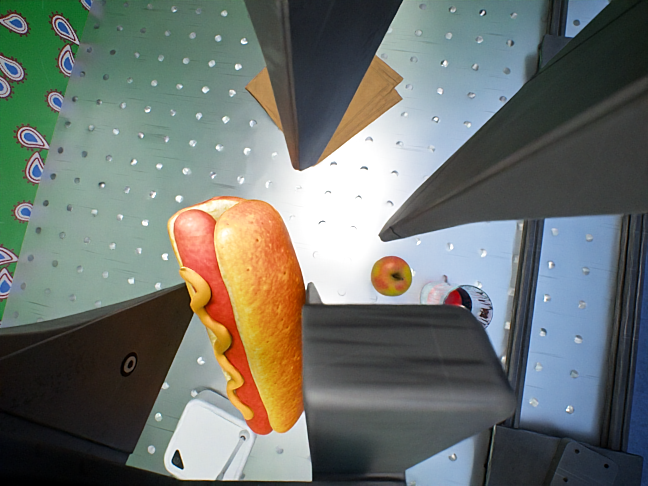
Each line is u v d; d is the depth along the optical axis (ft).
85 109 1.691
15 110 1.486
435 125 1.498
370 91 1.533
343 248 1.472
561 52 0.172
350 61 0.199
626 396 1.235
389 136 1.513
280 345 0.423
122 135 1.651
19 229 1.606
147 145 1.630
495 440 1.240
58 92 1.678
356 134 1.530
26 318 1.584
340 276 1.458
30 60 1.510
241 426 1.312
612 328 1.323
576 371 1.325
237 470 1.291
